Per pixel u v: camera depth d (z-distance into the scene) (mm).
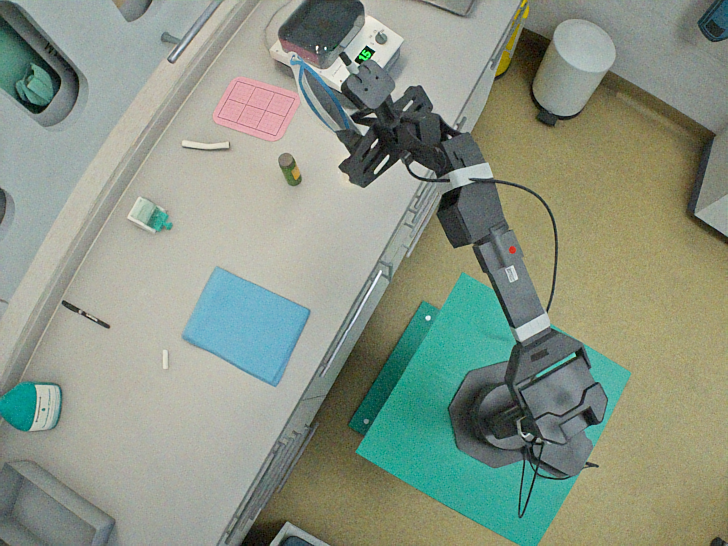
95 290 1046
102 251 1063
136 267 1050
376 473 1784
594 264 1893
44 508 949
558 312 1864
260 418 971
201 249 1049
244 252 1042
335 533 1745
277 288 1023
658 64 1742
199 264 1043
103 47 455
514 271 561
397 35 1053
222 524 931
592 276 1884
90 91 472
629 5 1571
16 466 897
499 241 552
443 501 957
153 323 1023
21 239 479
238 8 1119
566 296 1875
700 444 1713
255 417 972
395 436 990
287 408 972
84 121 487
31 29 401
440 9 1142
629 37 1713
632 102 2020
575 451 909
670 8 1466
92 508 927
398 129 572
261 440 962
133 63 509
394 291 1919
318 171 1070
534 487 950
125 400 992
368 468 1790
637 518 1676
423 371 1013
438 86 1097
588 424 568
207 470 955
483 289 1040
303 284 1021
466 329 1025
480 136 2029
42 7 360
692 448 1713
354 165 611
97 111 497
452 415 983
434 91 1094
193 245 1052
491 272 556
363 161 617
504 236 554
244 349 996
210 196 1073
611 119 2017
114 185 1044
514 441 896
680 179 1944
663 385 1777
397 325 1892
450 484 963
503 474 960
